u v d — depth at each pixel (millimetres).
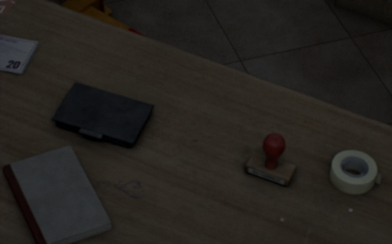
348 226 1210
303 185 1250
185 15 2891
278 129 1314
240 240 1186
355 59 2804
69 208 1188
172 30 2844
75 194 1203
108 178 1240
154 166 1258
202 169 1259
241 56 2785
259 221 1207
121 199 1218
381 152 1296
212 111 1329
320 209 1225
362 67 2783
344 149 1296
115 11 2886
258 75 2737
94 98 1310
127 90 1347
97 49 1399
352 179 1235
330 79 2742
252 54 2794
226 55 2785
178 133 1299
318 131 1315
